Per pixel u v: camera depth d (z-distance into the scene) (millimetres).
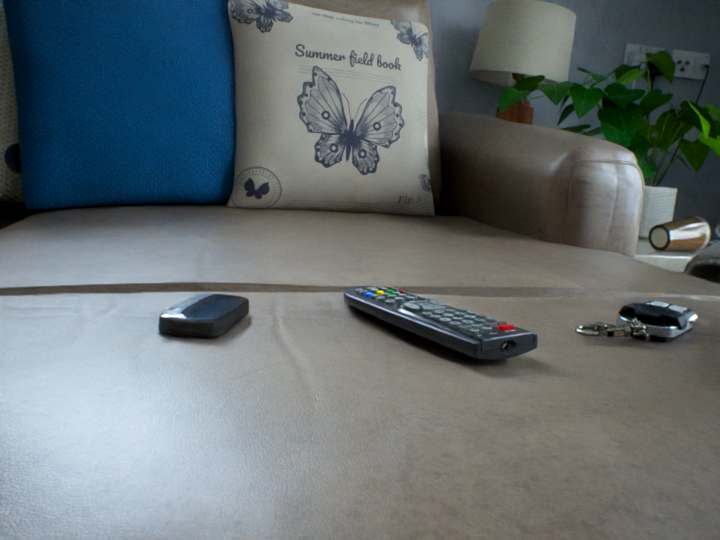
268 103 1150
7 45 1067
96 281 558
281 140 1150
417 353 410
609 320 546
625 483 252
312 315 488
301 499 226
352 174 1199
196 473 238
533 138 1170
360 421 287
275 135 1148
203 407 291
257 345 399
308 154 1165
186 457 248
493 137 1318
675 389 360
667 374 388
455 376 359
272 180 1152
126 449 250
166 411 284
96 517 211
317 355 389
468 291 632
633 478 256
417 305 453
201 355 367
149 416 278
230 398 304
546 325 516
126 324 427
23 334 389
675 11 2016
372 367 370
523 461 261
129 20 1066
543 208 1070
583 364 401
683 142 1668
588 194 1026
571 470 257
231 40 1191
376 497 230
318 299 539
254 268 653
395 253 831
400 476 244
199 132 1118
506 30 1628
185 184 1121
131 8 1075
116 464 239
